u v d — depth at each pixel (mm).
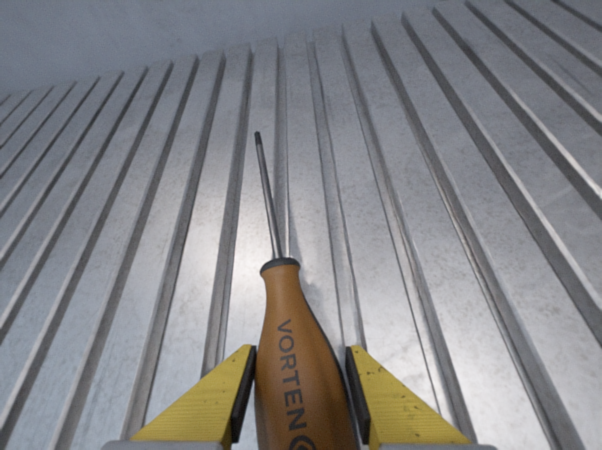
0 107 302
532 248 117
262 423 77
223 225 155
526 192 133
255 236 146
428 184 145
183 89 254
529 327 102
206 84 250
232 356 89
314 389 77
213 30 358
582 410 87
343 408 78
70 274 154
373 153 181
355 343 119
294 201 155
